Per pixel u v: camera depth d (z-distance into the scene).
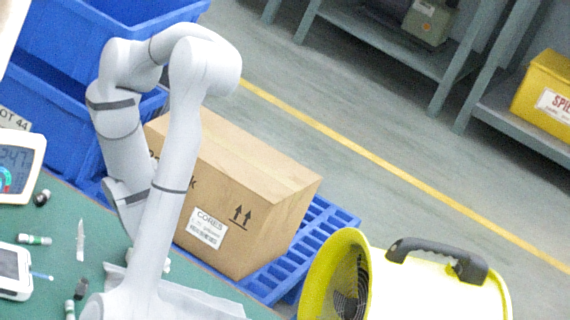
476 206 5.320
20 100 3.932
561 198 5.742
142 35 3.957
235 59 1.938
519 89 5.852
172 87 1.940
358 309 3.699
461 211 5.223
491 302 3.745
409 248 3.667
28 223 2.377
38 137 2.384
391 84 6.084
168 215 1.964
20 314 2.146
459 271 3.745
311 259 4.105
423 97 6.106
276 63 5.751
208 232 3.812
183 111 1.934
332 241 3.806
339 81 5.864
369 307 3.544
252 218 3.754
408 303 3.627
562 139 5.832
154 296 1.994
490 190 5.511
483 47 6.483
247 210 3.755
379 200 5.016
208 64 1.913
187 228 3.835
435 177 5.401
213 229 3.804
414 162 5.444
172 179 1.953
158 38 2.037
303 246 4.158
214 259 3.825
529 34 6.316
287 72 5.715
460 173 5.536
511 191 5.590
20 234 2.309
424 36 6.116
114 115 2.140
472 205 5.313
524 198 5.582
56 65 3.994
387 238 4.780
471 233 5.092
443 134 5.824
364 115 5.652
